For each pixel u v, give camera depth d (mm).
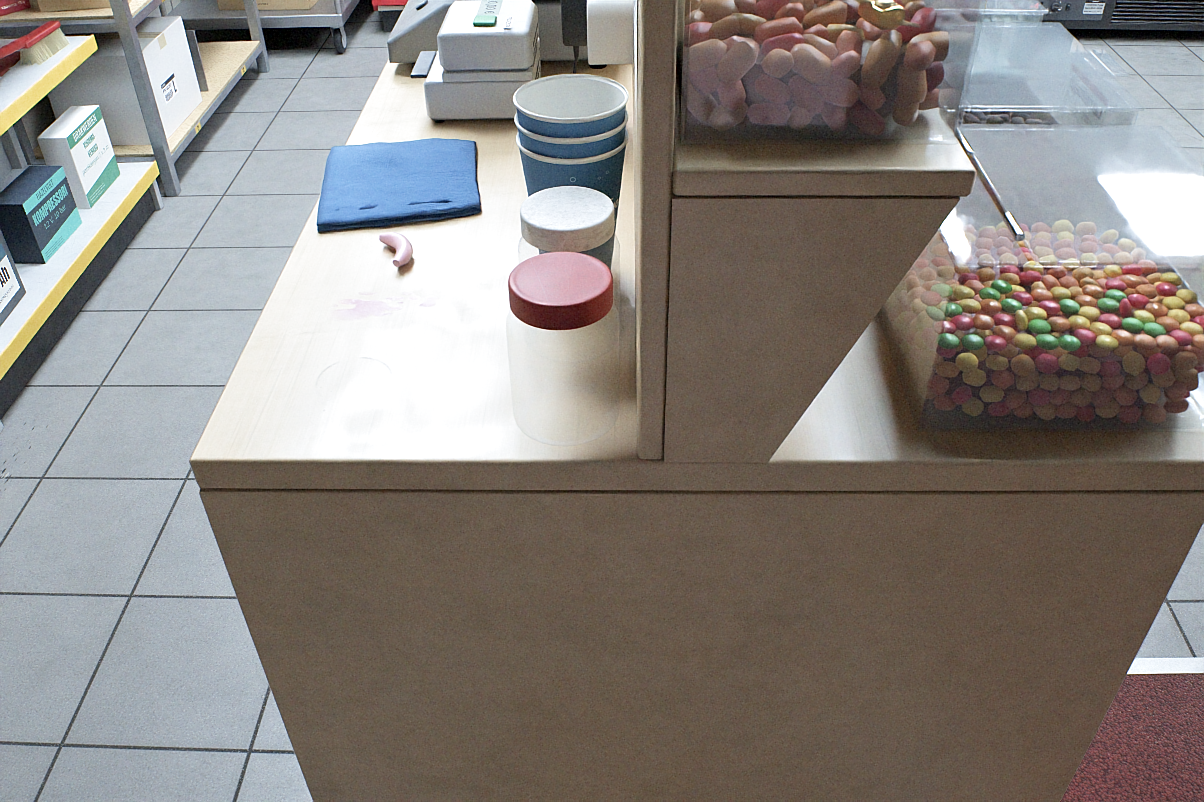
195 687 1627
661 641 813
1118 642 803
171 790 1485
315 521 737
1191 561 1792
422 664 839
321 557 761
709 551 746
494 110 1115
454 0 1205
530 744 909
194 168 3100
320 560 763
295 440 717
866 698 855
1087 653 812
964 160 562
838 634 802
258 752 1534
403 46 1228
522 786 954
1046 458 688
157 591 1786
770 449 683
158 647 1690
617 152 791
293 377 774
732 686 848
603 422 726
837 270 595
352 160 1038
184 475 2021
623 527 733
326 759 934
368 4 4296
